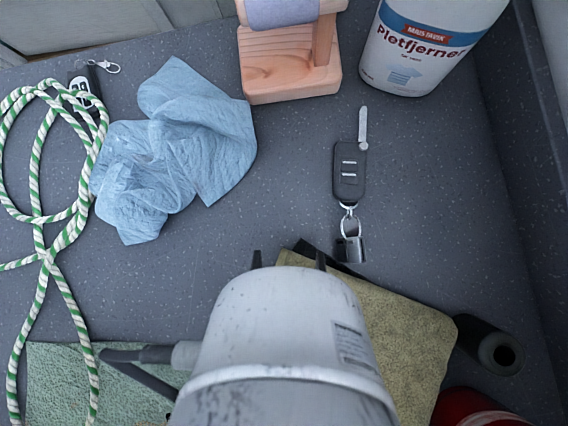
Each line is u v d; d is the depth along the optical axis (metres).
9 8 1.050
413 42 0.181
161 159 0.217
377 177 0.244
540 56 0.191
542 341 0.222
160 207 0.222
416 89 0.229
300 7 0.159
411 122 0.245
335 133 0.250
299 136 0.253
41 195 0.270
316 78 0.232
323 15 0.177
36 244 0.252
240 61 0.240
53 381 0.252
